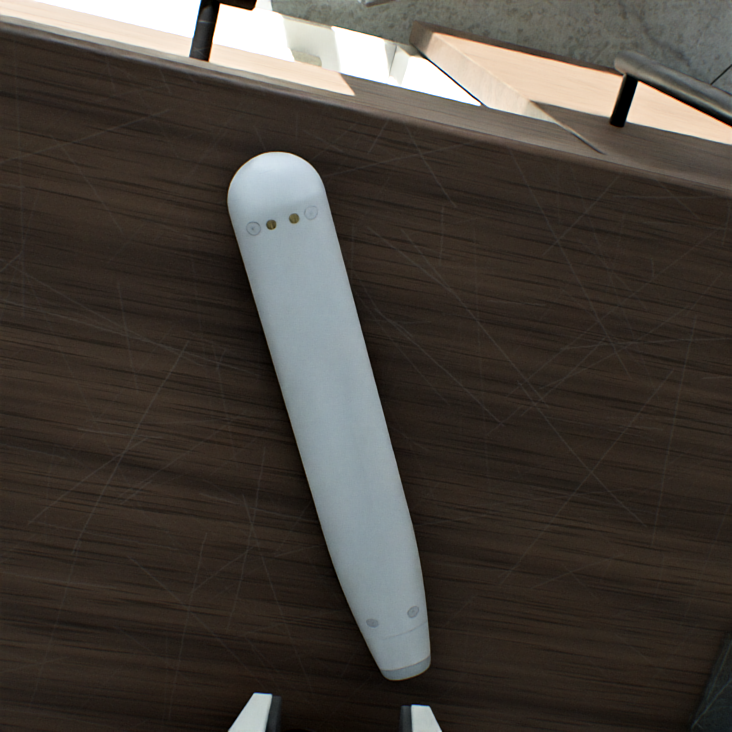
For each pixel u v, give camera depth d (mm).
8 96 370
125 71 371
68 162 379
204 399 411
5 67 367
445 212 399
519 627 459
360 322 409
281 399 415
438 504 436
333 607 446
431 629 454
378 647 431
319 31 945
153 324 400
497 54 855
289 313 381
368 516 409
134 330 400
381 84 561
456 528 441
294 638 448
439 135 390
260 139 384
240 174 371
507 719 473
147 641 441
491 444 431
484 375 421
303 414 395
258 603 441
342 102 385
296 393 392
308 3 1071
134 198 385
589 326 420
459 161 394
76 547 425
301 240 373
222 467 421
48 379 402
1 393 402
